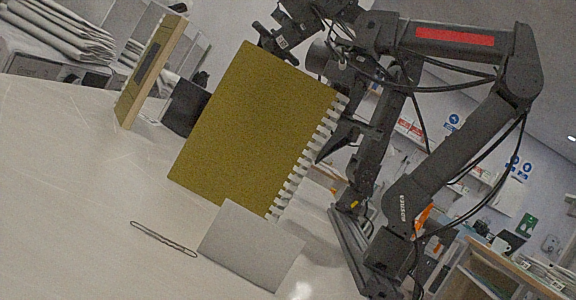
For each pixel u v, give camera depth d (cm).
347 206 117.2
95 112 87.7
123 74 167.0
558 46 349.5
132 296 33.1
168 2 261.7
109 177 55.9
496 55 69.2
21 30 112.9
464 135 69.5
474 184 674.1
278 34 106.9
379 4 500.2
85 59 122.3
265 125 70.3
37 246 32.0
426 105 664.6
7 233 31.2
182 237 50.3
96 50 128.8
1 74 74.0
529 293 688.6
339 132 72.3
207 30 326.2
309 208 117.4
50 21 114.4
